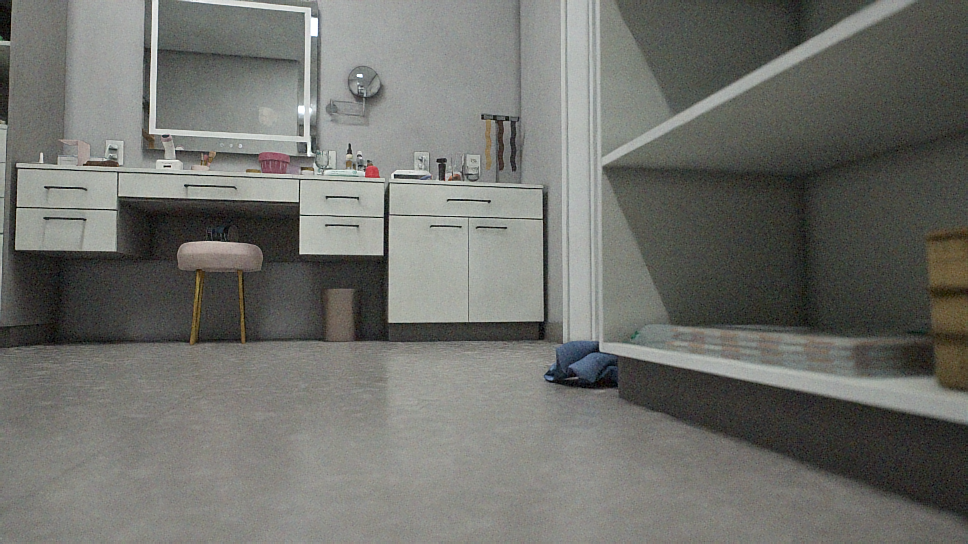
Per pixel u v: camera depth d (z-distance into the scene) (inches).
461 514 21.39
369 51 132.03
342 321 114.76
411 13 134.36
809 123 36.04
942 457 21.84
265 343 109.99
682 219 48.80
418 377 60.21
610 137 47.80
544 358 80.24
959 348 21.17
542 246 118.15
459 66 136.12
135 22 122.36
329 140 129.38
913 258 41.39
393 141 132.25
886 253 43.46
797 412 28.85
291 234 126.19
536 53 127.08
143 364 73.10
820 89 30.26
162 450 30.68
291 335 125.97
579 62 109.23
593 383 55.64
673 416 39.60
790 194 51.02
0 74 113.26
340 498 23.15
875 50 25.57
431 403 44.78
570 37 109.09
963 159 38.10
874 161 44.52
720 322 49.10
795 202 51.09
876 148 41.95
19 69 101.86
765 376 28.73
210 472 26.70
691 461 28.45
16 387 53.46
